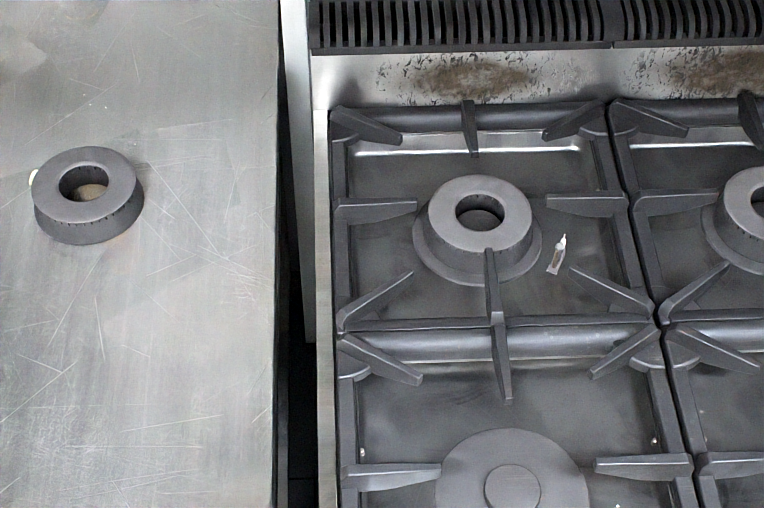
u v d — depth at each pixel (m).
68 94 1.660
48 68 1.695
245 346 1.382
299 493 2.165
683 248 1.517
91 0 1.796
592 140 1.593
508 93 1.597
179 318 1.408
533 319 1.372
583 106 1.578
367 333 1.357
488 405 1.363
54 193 1.477
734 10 1.533
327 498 1.229
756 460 1.233
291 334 2.396
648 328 1.341
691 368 1.352
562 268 1.495
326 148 1.560
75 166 1.510
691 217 1.552
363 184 1.588
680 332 1.340
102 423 1.313
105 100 1.652
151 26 1.756
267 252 1.474
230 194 1.538
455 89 1.587
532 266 1.497
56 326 1.399
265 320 1.406
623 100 1.585
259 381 1.350
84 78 1.682
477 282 1.476
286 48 1.737
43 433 1.305
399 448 1.326
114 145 1.595
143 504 1.249
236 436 1.303
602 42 1.527
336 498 1.229
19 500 1.252
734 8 1.533
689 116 1.609
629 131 1.583
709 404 1.365
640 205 1.484
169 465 1.280
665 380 1.329
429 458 1.318
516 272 1.486
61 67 1.697
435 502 1.281
